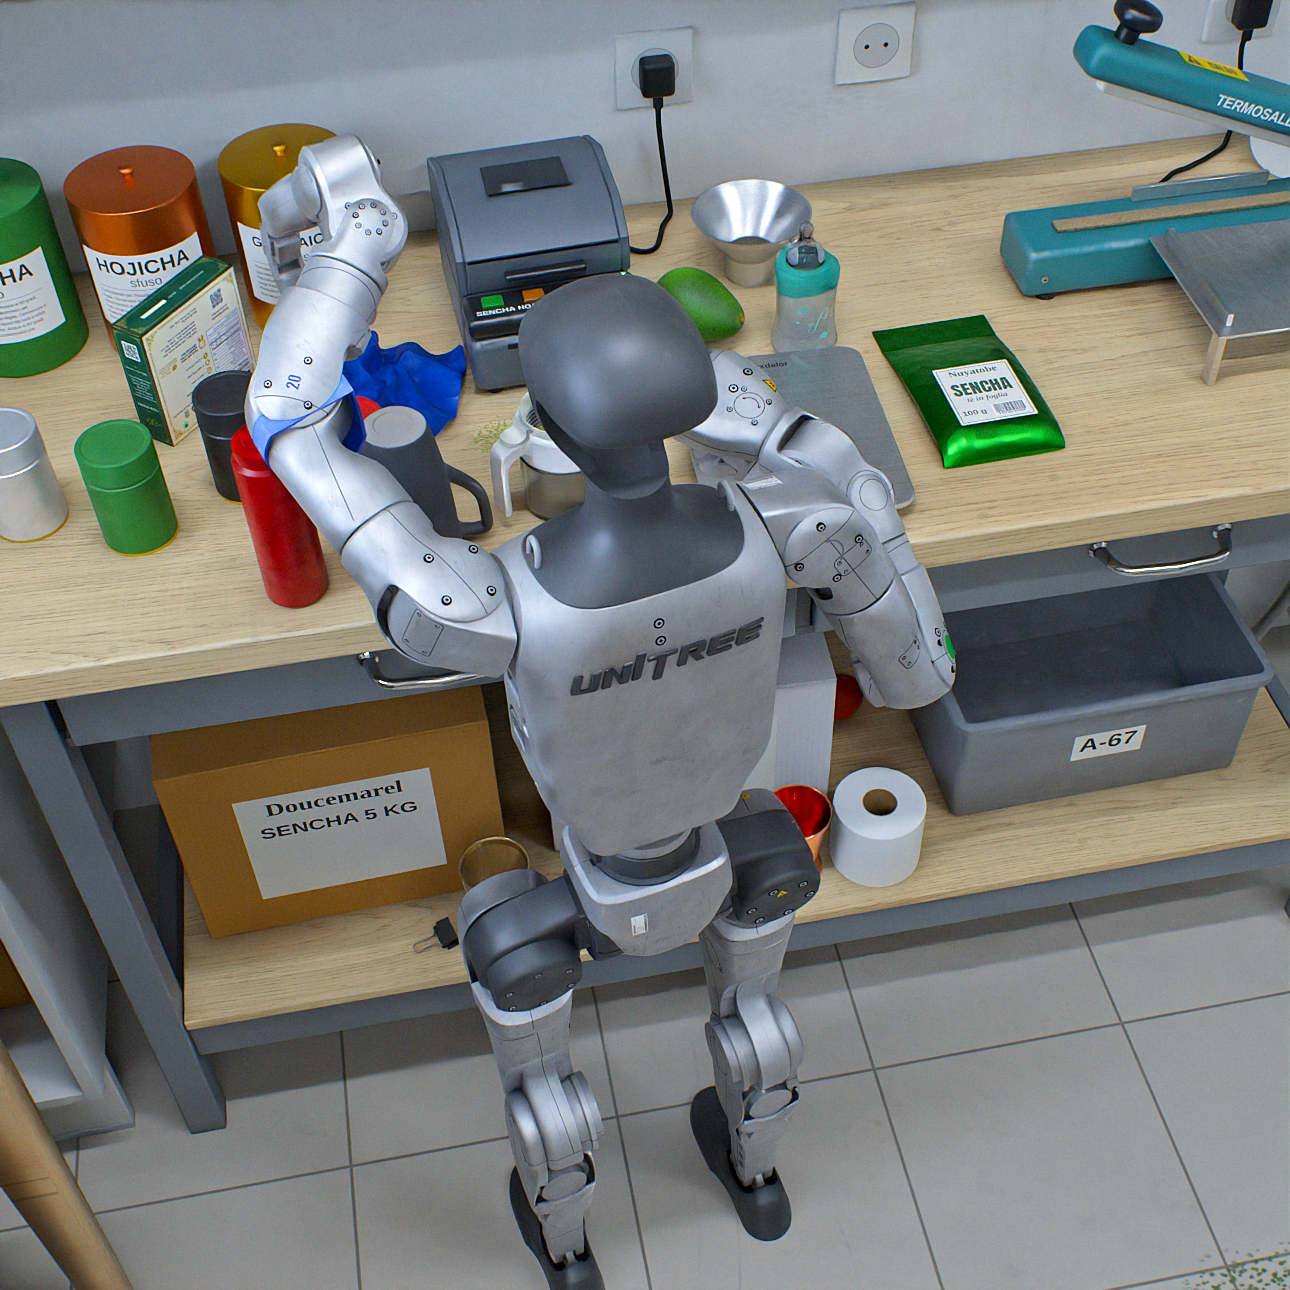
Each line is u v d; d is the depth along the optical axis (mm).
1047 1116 2127
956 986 2257
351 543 1186
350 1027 2043
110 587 1511
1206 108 1660
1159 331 1740
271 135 1691
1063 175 1944
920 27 1835
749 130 1885
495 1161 2099
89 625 1479
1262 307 1655
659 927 1473
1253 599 2637
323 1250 2025
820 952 2297
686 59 1800
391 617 1205
